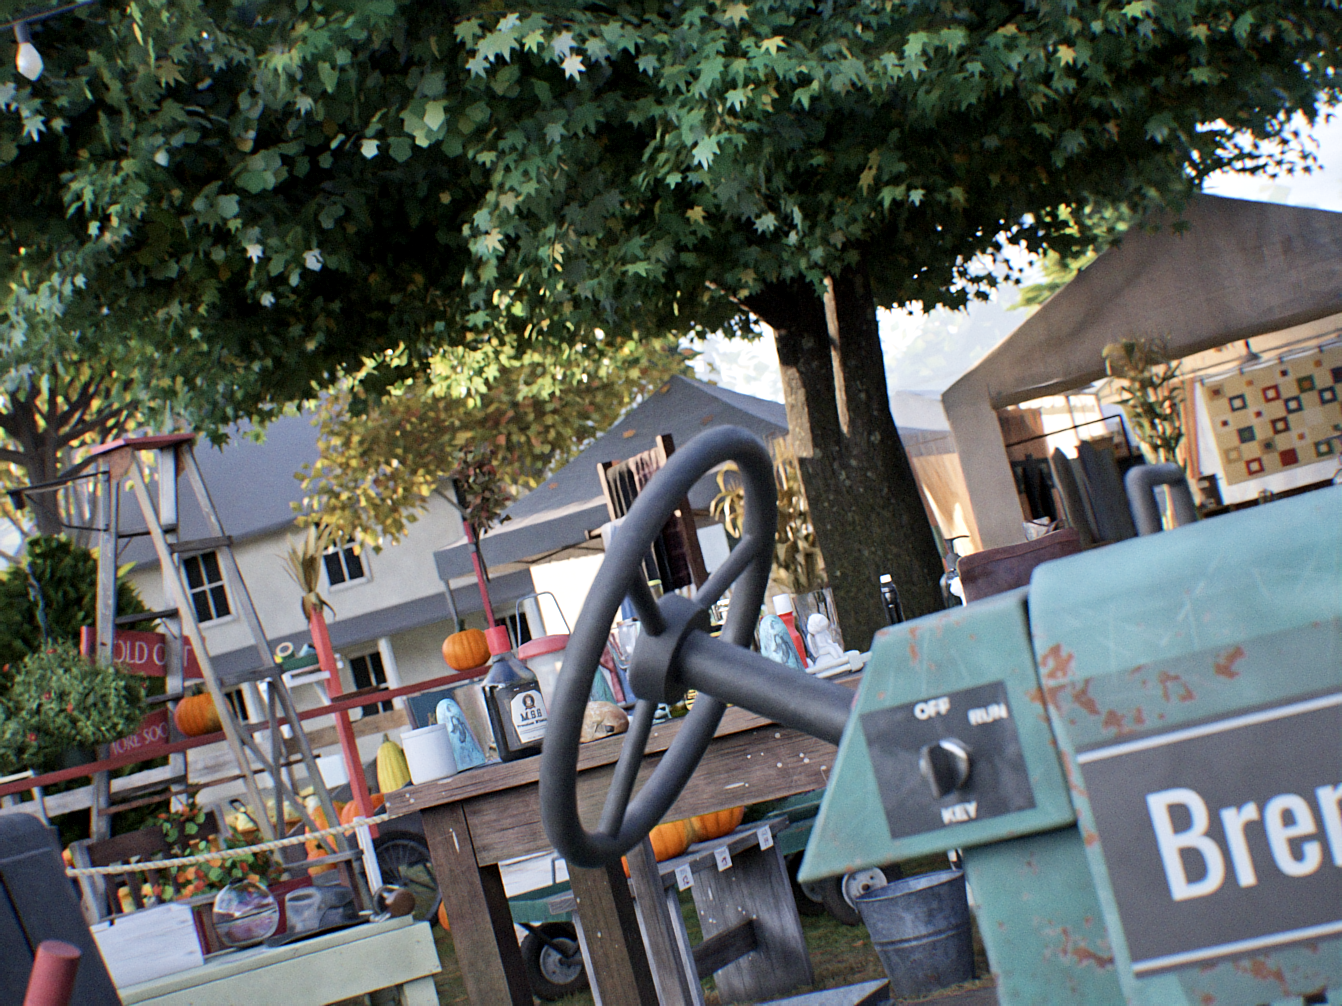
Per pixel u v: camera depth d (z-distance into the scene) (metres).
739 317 16.052
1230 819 1.597
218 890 8.760
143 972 7.429
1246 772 1.592
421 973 7.322
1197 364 21.481
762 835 6.909
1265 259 16.630
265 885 8.843
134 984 7.418
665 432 18.819
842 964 7.253
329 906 7.464
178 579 10.072
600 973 4.895
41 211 11.891
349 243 12.540
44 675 9.937
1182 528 1.672
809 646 4.501
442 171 12.163
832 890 7.931
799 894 8.472
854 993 4.642
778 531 14.731
